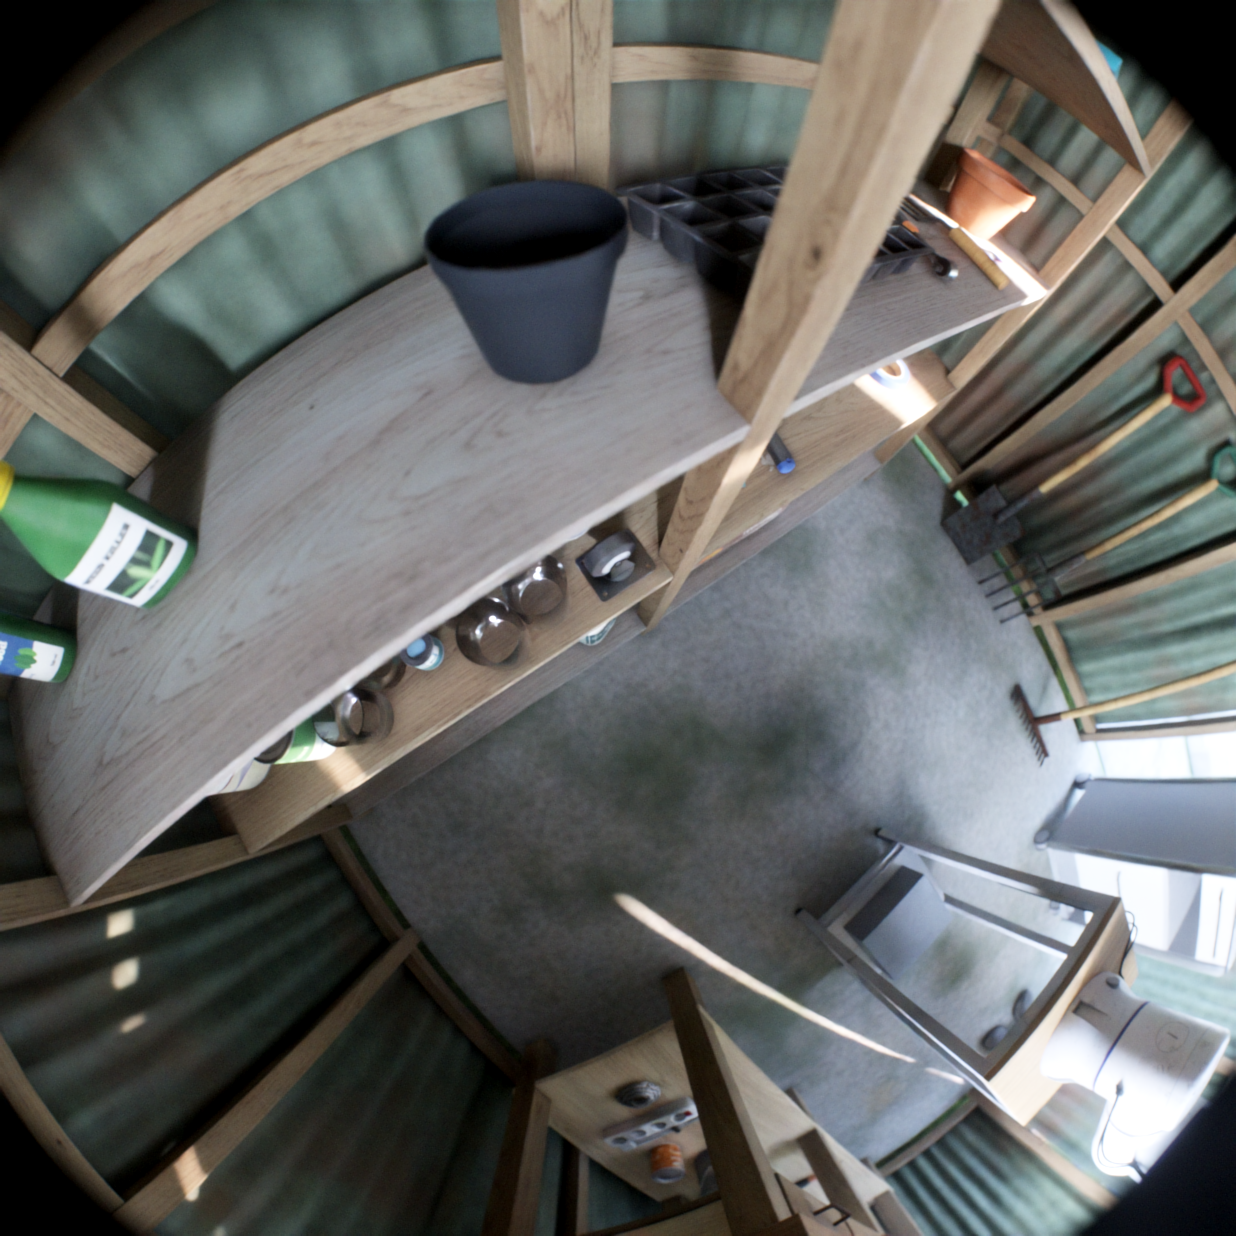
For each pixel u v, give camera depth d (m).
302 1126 0.311
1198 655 0.559
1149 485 0.593
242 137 0.147
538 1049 0.882
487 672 0.647
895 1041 0.895
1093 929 0.307
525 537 0.288
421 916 1.013
